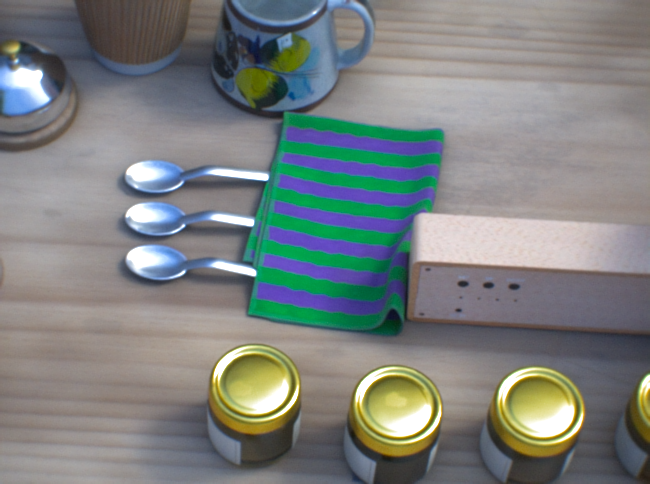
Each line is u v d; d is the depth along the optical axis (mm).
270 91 1228
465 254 1099
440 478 1093
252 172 1210
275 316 1152
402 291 1138
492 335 1155
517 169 1235
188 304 1158
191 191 1211
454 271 1103
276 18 1289
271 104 1238
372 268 1176
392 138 1238
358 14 1311
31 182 1209
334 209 1202
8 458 1087
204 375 1127
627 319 1140
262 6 1276
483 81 1279
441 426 1114
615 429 1119
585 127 1259
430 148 1226
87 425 1103
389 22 1308
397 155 1231
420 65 1286
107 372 1125
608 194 1226
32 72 1201
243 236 1191
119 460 1090
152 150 1229
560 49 1301
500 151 1243
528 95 1274
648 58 1300
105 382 1121
